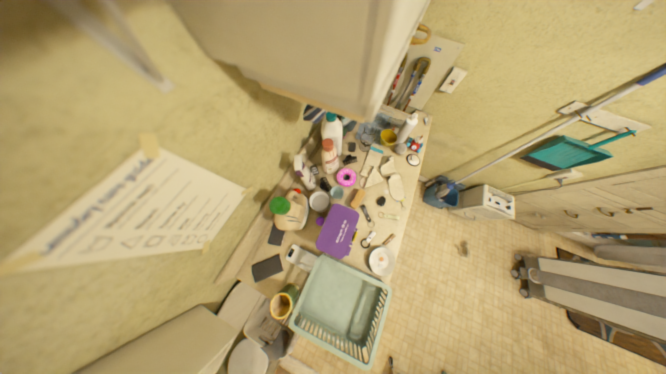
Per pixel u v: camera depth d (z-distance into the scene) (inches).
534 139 28.39
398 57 9.74
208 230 14.44
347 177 29.17
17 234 5.39
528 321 47.31
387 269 22.42
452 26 21.89
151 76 7.05
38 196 5.52
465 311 48.37
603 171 29.39
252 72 10.40
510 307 48.94
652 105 19.09
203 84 9.40
